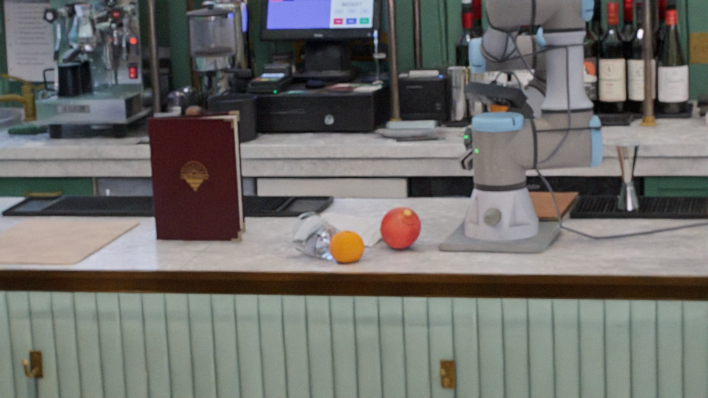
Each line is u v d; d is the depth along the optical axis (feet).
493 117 10.247
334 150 15.700
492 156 10.207
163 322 10.395
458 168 15.524
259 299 10.234
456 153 15.460
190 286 10.075
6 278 10.321
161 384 10.473
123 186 16.409
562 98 10.217
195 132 10.668
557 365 9.916
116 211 11.572
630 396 9.866
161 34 17.329
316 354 10.217
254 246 10.594
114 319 10.456
